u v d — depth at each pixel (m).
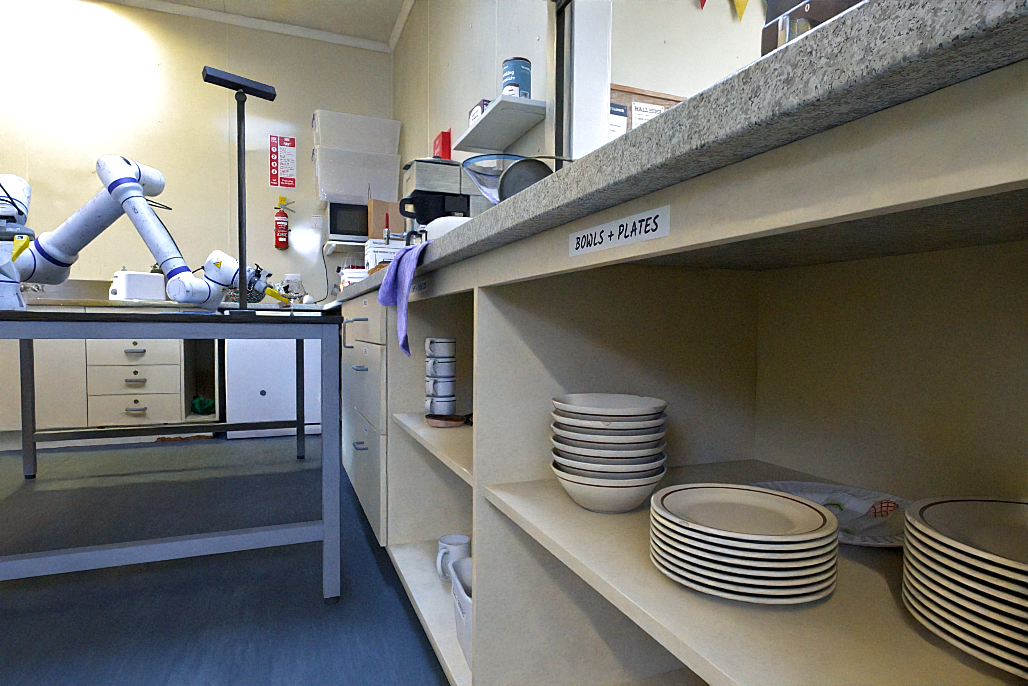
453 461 1.074
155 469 2.993
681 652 0.464
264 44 4.301
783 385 1.053
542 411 0.947
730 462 1.084
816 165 0.330
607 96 1.867
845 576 0.585
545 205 0.572
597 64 1.841
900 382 0.855
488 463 0.916
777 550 0.530
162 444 3.621
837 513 0.762
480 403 0.907
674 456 1.049
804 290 1.010
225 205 4.251
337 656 1.311
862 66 0.261
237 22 4.218
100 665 1.269
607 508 0.761
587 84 1.831
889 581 0.575
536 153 2.084
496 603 0.932
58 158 3.870
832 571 0.517
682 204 0.440
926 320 0.820
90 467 3.023
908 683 0.408
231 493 2.577
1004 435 0.732
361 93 4.572
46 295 3.869
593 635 1.002
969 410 0.769
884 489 0.879
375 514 1.754
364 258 4.606
